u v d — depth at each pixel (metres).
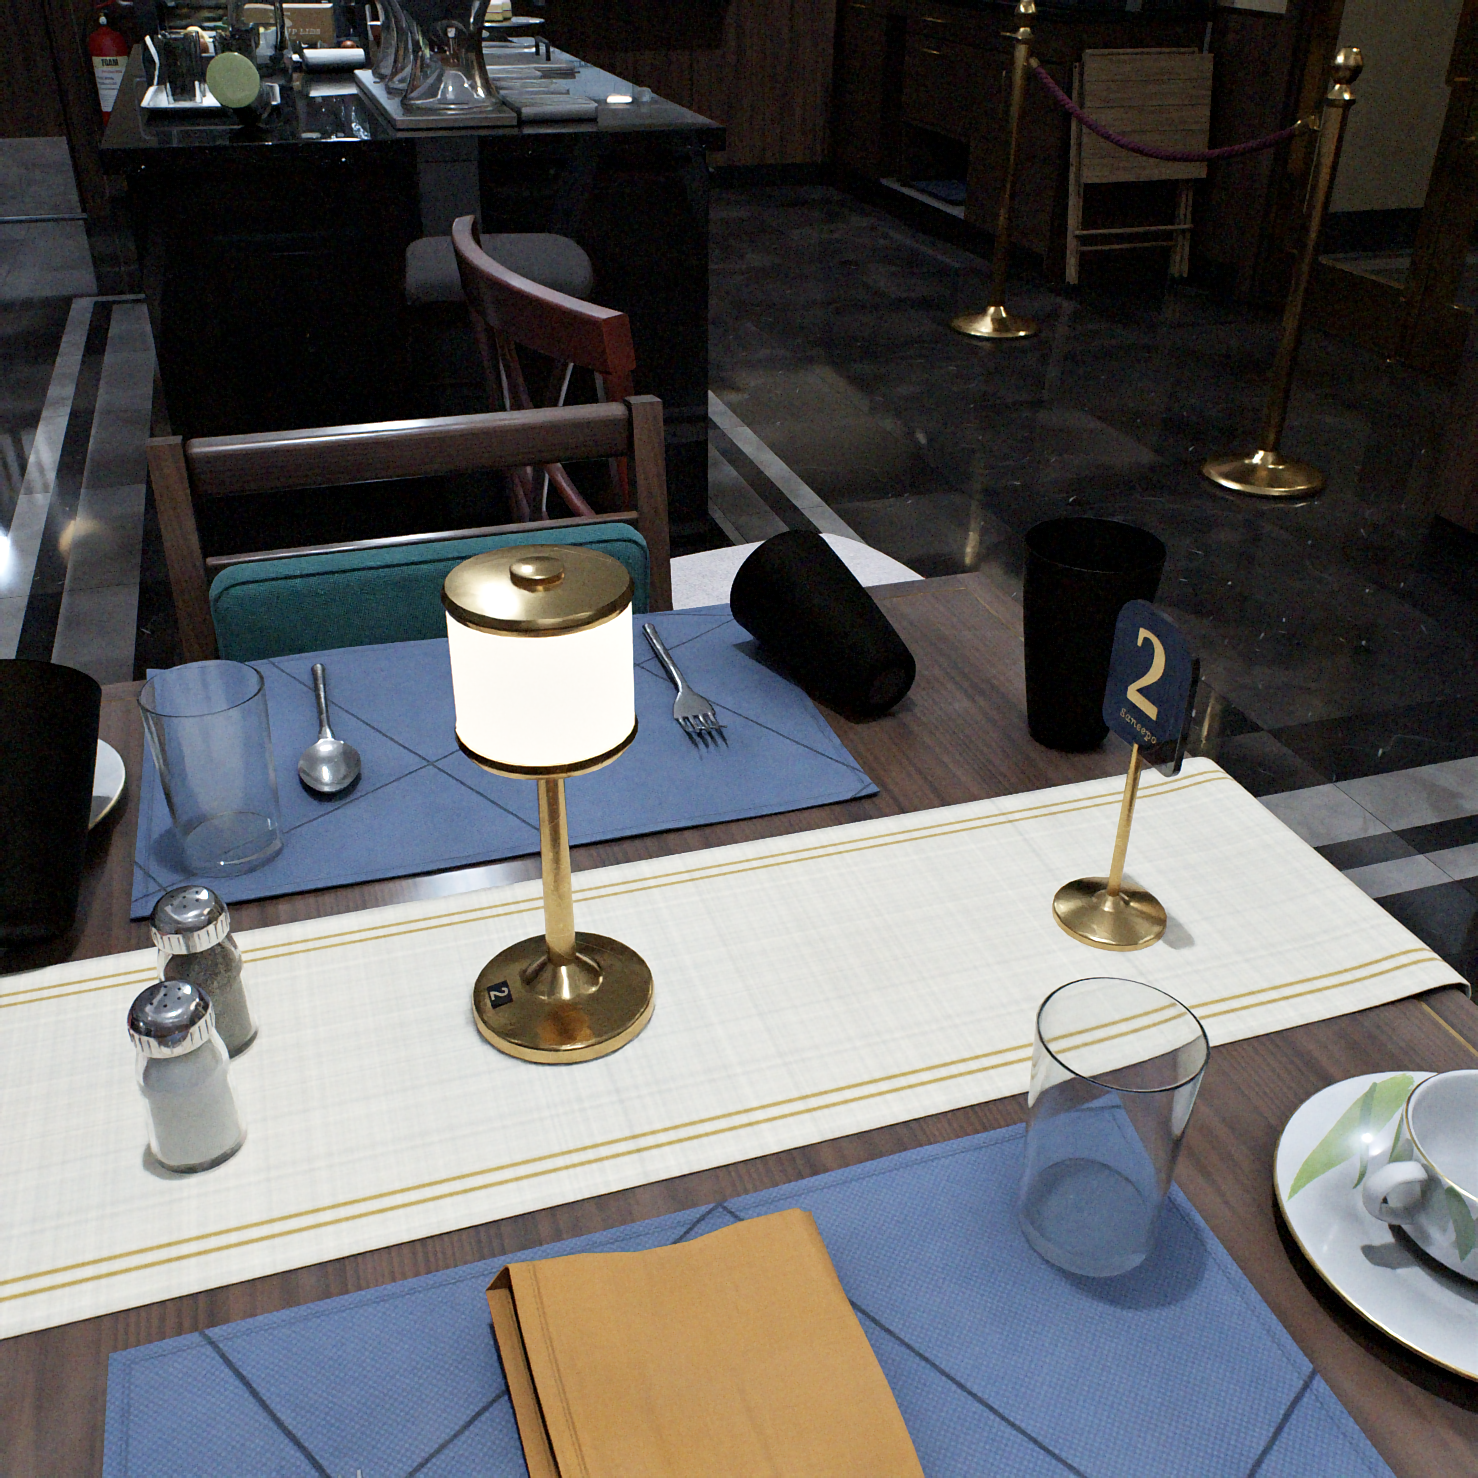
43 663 0.784
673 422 2.709
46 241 5.742
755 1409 0.533
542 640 0.599
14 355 4.369
